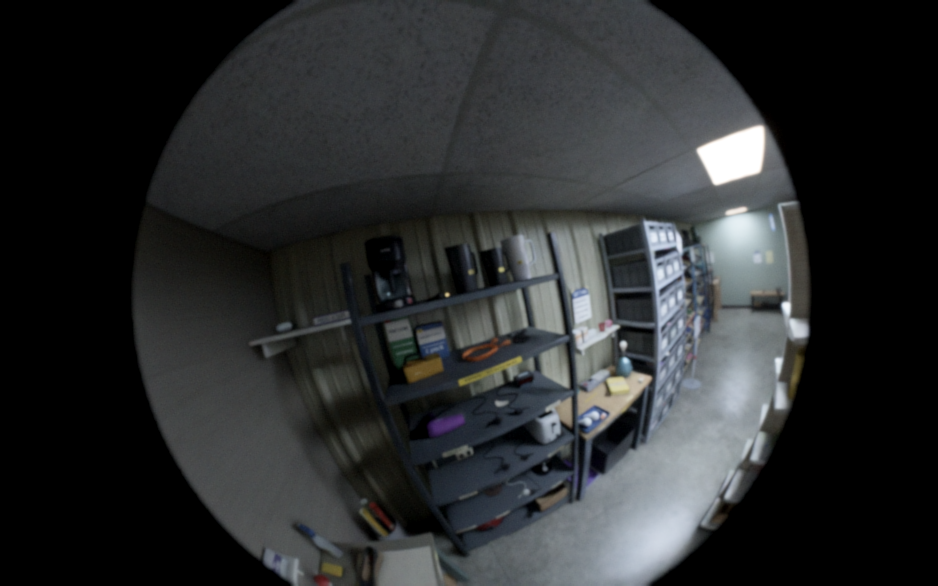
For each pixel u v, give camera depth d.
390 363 0.959
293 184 0.453
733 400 0.828
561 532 0.732
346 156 0.448
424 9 0.113
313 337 0.908
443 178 0.731
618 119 0.423
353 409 0.957
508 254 1.000
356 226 0.959
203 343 0.301
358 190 0.644
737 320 1.916
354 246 0.998
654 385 1.174
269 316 0.760
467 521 0.740
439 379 0.742
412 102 0.338
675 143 0.476
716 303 2.379
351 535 0.536
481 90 0.338
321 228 0.831
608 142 0.564
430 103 0.355
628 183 0.977
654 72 0.184
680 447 0.904
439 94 0.332
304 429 0.752
